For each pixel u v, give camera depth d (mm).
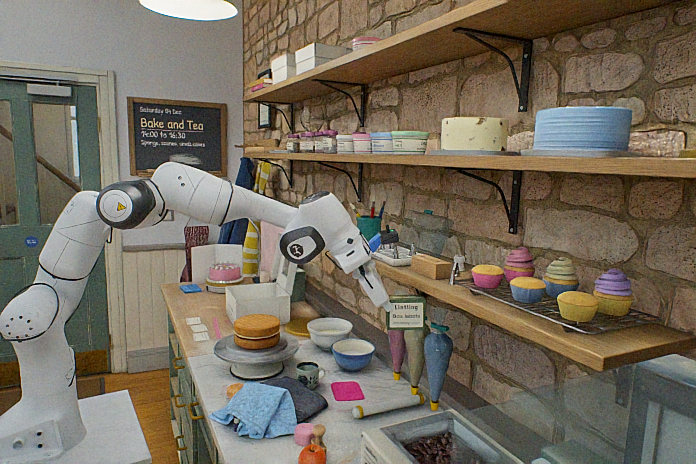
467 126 1074
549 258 1142
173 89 3432
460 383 1460
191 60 3454
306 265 2620
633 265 957
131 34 3265
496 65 1269
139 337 3547
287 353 1544
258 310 2001
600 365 739
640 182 935
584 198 1046
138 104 3338
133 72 3305
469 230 1391
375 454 1008
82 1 3115
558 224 1111
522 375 1231
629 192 958
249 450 1173
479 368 1388
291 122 2670
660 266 910
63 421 1135
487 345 1347
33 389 1105
